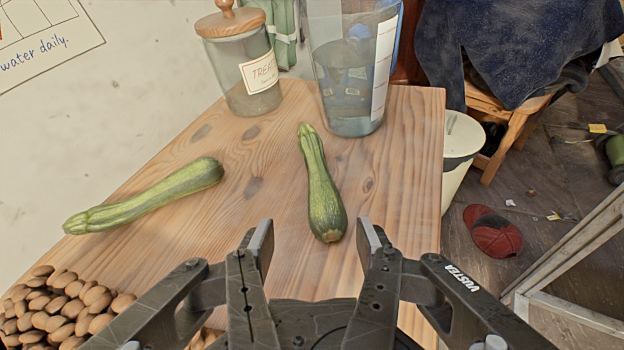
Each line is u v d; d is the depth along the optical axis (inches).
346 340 2.53
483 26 35.34
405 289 4.33
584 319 29.29
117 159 14.61
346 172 12.87
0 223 10.54
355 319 2.79
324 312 3.30
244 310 3.09
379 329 2.64
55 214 12.34
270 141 15.37
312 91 19.11
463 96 40.54
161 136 17.00
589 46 32.84
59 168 12.19
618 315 33.27
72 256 11.14
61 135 12.05
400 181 12.08
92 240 11.63
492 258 40.48
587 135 57.10
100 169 13.87
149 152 16.38
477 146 33.88
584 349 31.35
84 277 10.36
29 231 11.52
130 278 10.10
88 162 13.28
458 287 3.64
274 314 3.28
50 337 6.73
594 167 50.76
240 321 2.89
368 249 4.83
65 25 11.41
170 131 17.58
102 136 13.69
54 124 11.74
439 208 10.83
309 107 17.57
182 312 4.26
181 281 3.87
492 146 52.96
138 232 11.66
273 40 21.91
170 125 17.50
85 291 7.31
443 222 45.91
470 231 43.96
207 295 4.24
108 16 13.02
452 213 46.98
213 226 11.44
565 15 30.80
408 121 15.25
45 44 10.89
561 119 61.75
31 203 11.43
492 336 2.87
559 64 33.51
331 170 13.09
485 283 38.01
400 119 15.48
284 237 10.65
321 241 10.34
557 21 31.19
